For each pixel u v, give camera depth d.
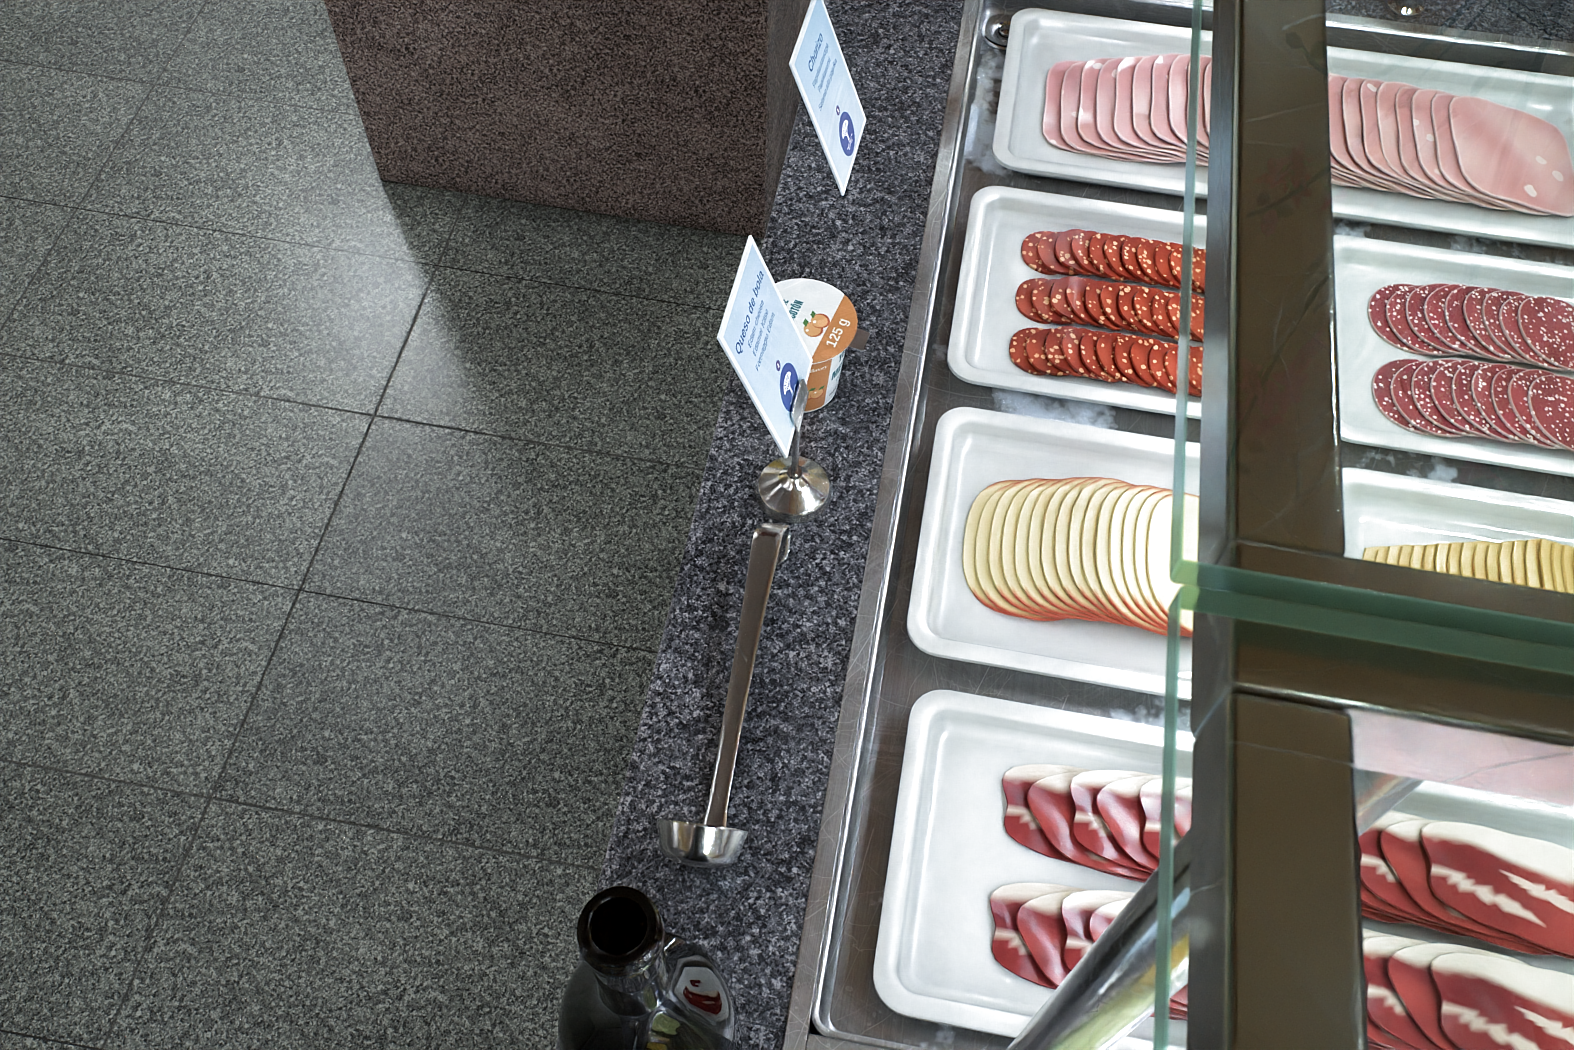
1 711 1.746
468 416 2.005
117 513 1.904
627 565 1.878
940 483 0.888
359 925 1.613
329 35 2.435
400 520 1.908
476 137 2.127
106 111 2.320
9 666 1.779
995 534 0.879
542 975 1.587
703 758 0.778
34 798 1.687
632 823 0.757
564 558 1.882
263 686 1.771
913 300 0.960
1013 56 1.108
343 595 1.844
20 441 1.964
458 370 2.049
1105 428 0.941
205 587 1.846
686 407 2.022
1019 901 0.760
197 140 2.289
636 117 2.031
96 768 1.709
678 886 0.739
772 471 0.868
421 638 1.812
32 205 2.203
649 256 2.178
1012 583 0.857
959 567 0.875
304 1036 1.547
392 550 1.882
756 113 1.982
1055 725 0.801
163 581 1.849
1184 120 1.061
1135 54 1.137
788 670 0.808
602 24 1.898
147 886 1.633
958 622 0.854
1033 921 0.750
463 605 1.840
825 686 0.803
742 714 0.775
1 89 2.341
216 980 1.578
